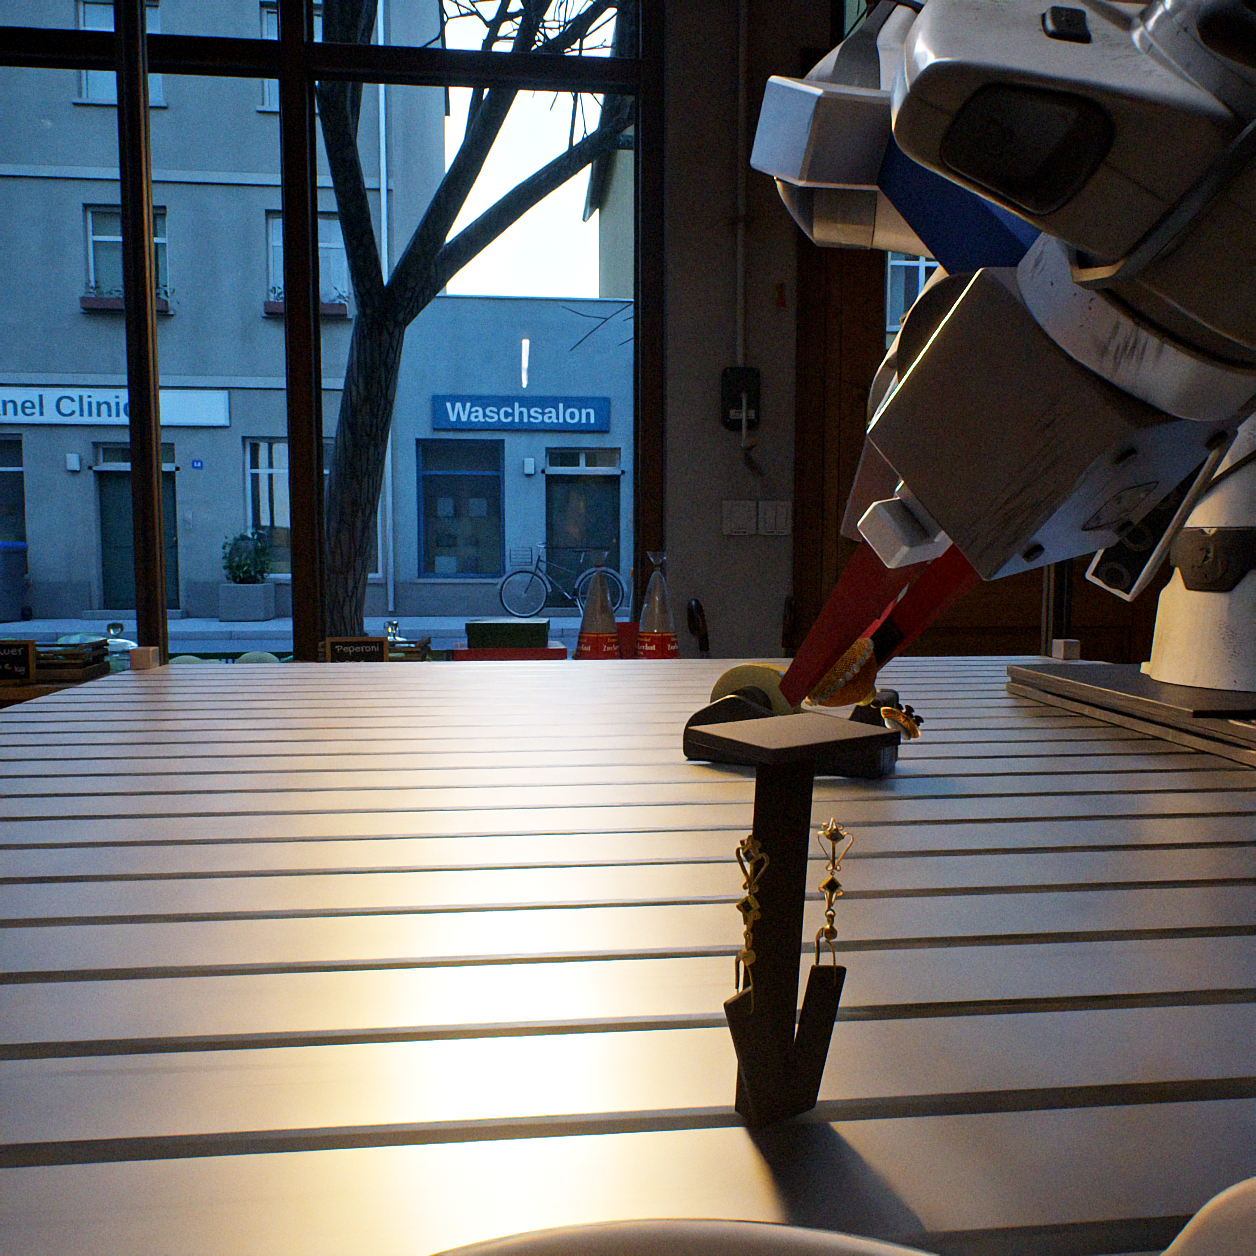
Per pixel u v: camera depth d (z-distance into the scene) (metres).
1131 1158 0.263
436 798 0.639
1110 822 0.584
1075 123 0.206
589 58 2.480
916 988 0.364
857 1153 0.265
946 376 0.277
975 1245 0.235
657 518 2.589
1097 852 0.527
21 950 0.398
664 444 2.549
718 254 2.481
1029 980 0.371
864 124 0.290
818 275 2.502
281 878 0.485
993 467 0.270
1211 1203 0.101
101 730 0.873
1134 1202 0.246
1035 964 0.386
